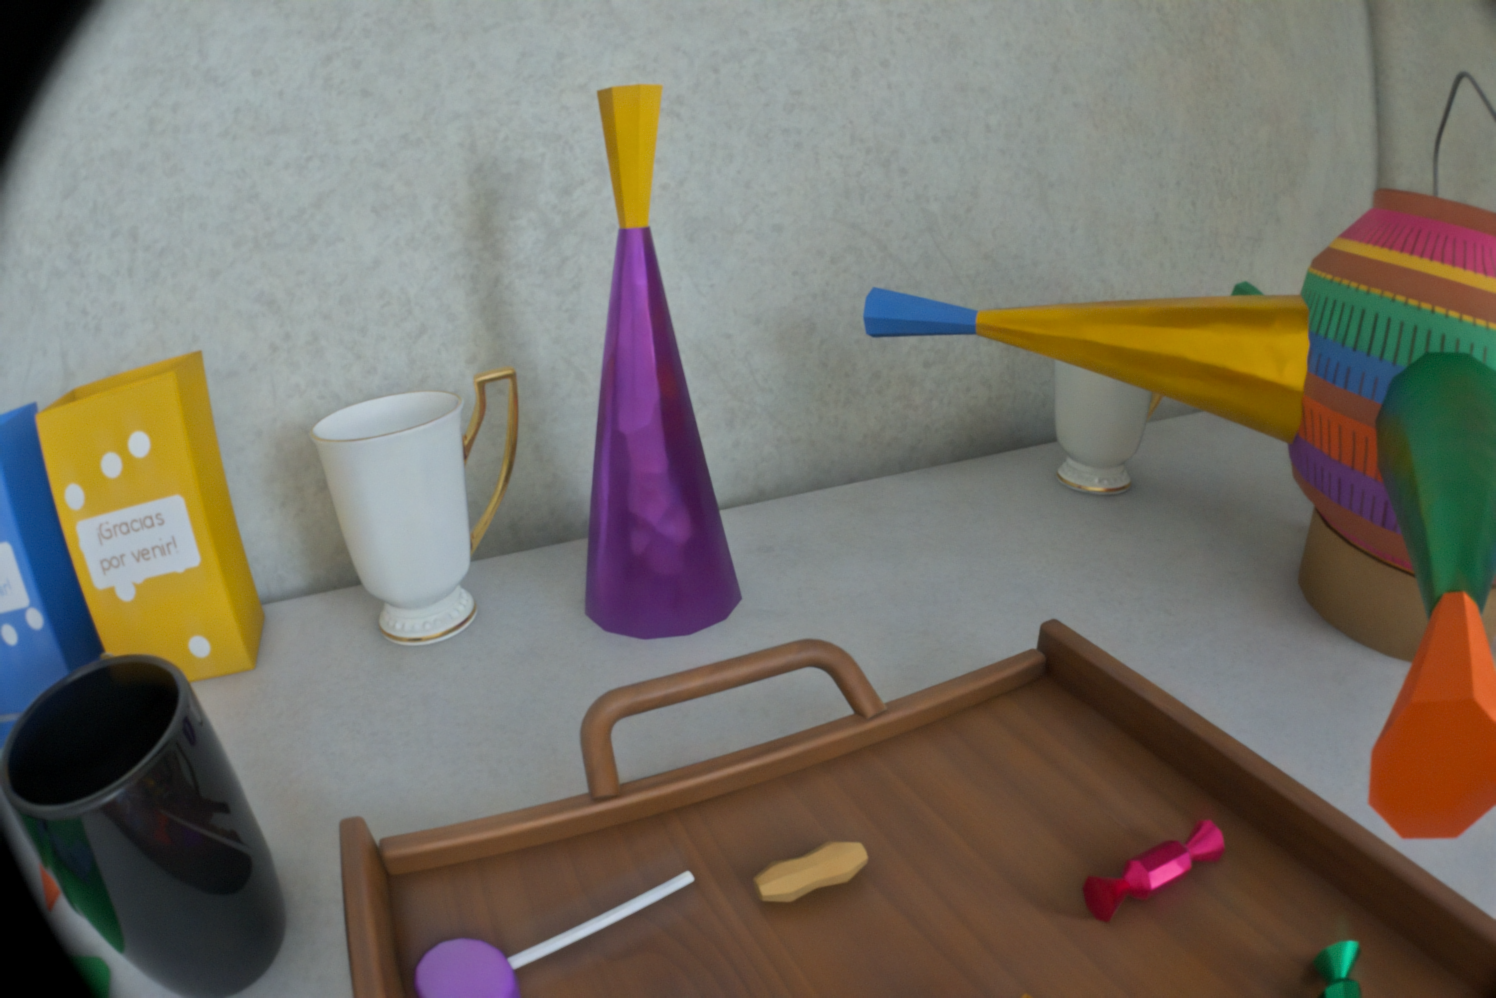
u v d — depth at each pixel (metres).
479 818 0.247
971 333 0.476
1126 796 0.267
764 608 0.427
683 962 0.207
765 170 0.505
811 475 0.605
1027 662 0.337
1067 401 0.551
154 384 0.280
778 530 0.518
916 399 0.626
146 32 0.270
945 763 0.294
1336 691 0.322
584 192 0.457
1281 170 0.764
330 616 0.408
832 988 0.198
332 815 0.261
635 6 0.423
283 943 0.195
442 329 0.446
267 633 0.385
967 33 0.531
